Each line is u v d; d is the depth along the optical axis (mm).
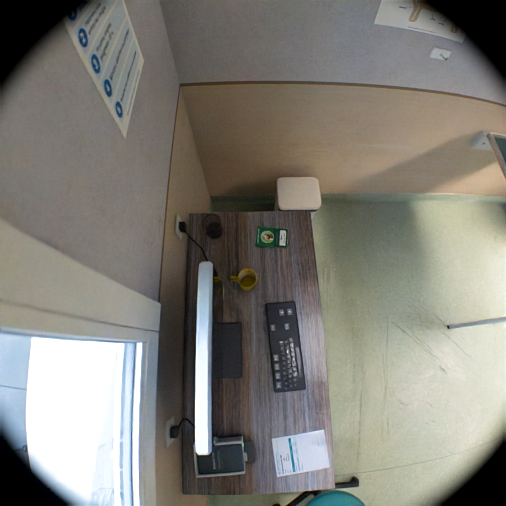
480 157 1635
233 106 1282
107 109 527
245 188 1982
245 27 919
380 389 1727
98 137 497
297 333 1114
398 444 1613
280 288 1187
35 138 328
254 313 1151
